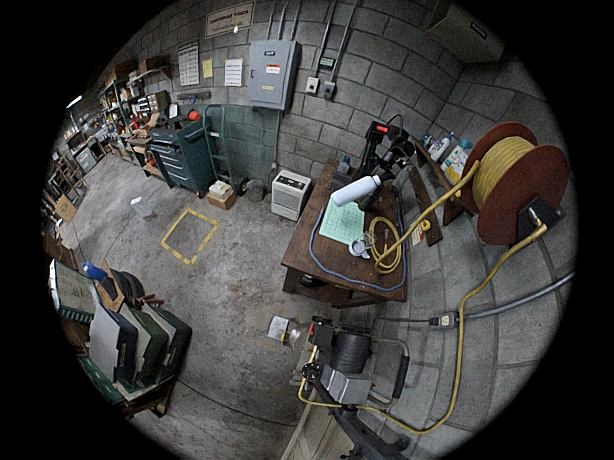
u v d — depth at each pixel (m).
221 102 1.049
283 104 0.919
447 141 0.464
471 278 0.314
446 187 0.419
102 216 0.994
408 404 0.223
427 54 0.371
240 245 1.481
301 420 0.581
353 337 0.466
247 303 1.184
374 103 0.820
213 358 0.810
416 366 0.330
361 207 0.823
